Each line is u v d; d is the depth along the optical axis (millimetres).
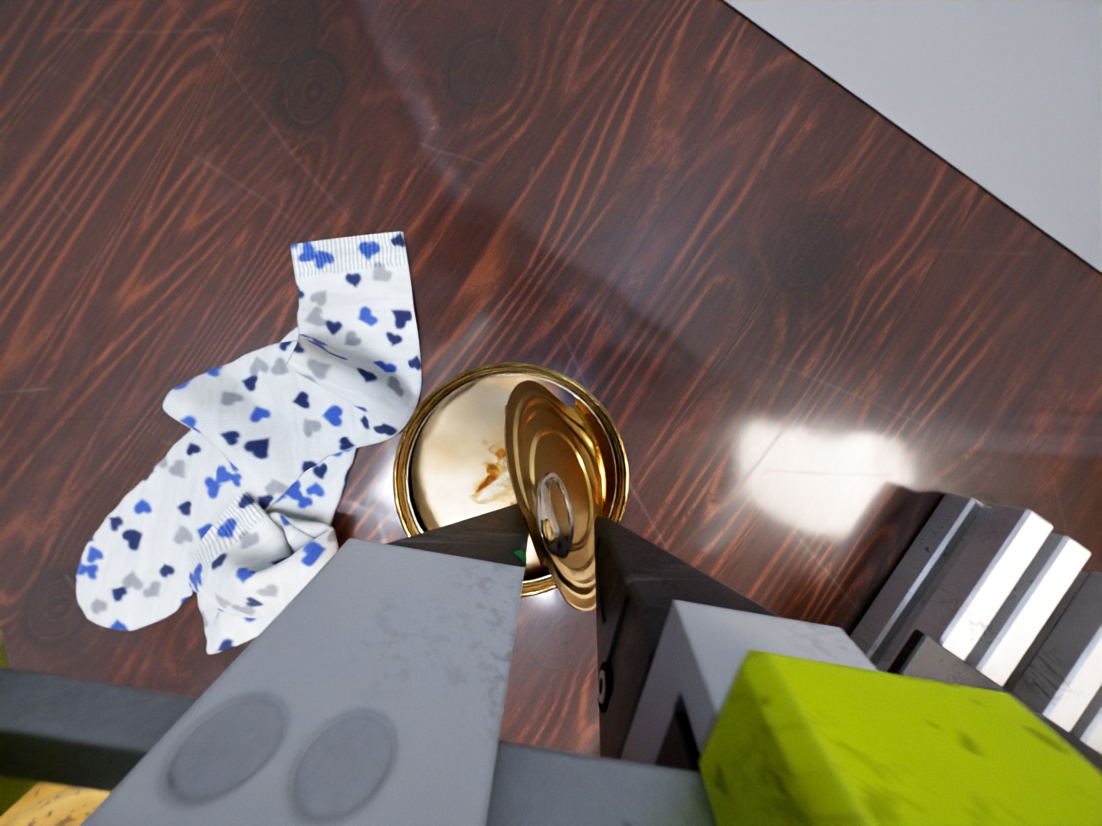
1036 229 223
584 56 216
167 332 212
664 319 219
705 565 220
